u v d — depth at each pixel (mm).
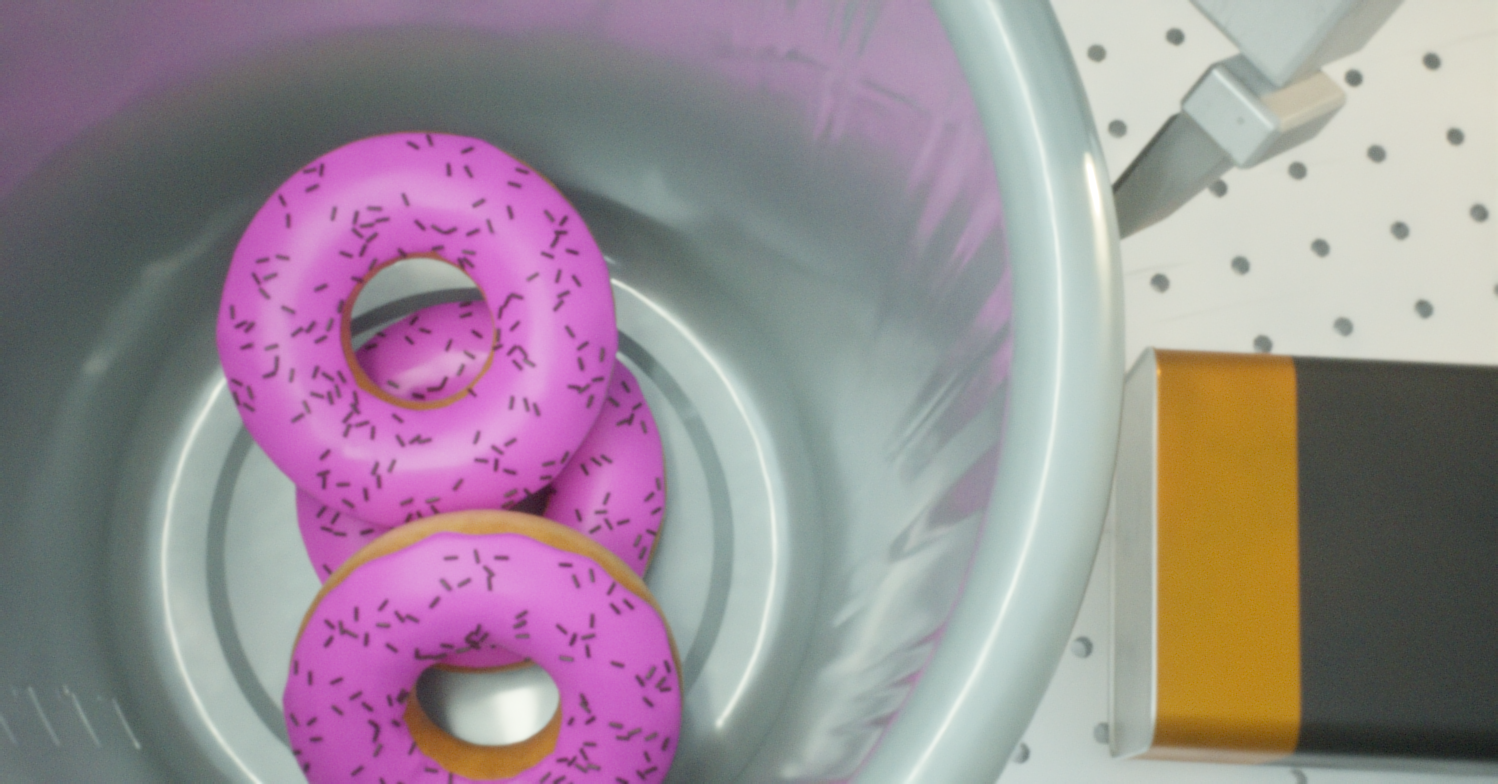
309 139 576
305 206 545
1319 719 545
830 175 480
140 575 612
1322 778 606
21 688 517
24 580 544
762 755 561
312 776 555
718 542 616
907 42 396
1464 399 564
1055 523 347
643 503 586
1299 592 552
